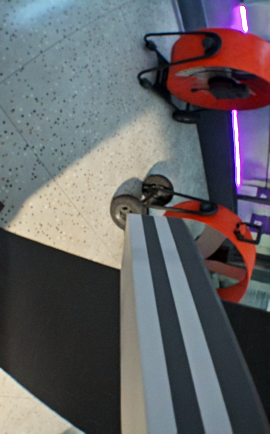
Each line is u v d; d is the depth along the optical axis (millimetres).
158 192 1603
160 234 54
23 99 783
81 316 335
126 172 1439
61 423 1271
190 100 1643
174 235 55
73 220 1135
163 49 1529
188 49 1136
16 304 379
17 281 406
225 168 2609
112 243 1447
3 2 595
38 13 718
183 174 2228
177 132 1959
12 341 340
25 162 854
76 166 1086
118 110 1260
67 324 334
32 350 323
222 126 2190
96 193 1243
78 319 334
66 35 855
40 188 939
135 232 54
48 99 874
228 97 1370
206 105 1674
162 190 1491
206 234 1327
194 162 2437
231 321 274
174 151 1971
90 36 964
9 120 758
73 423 250
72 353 306
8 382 907
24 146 835
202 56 1060
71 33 873
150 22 1329
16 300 383
